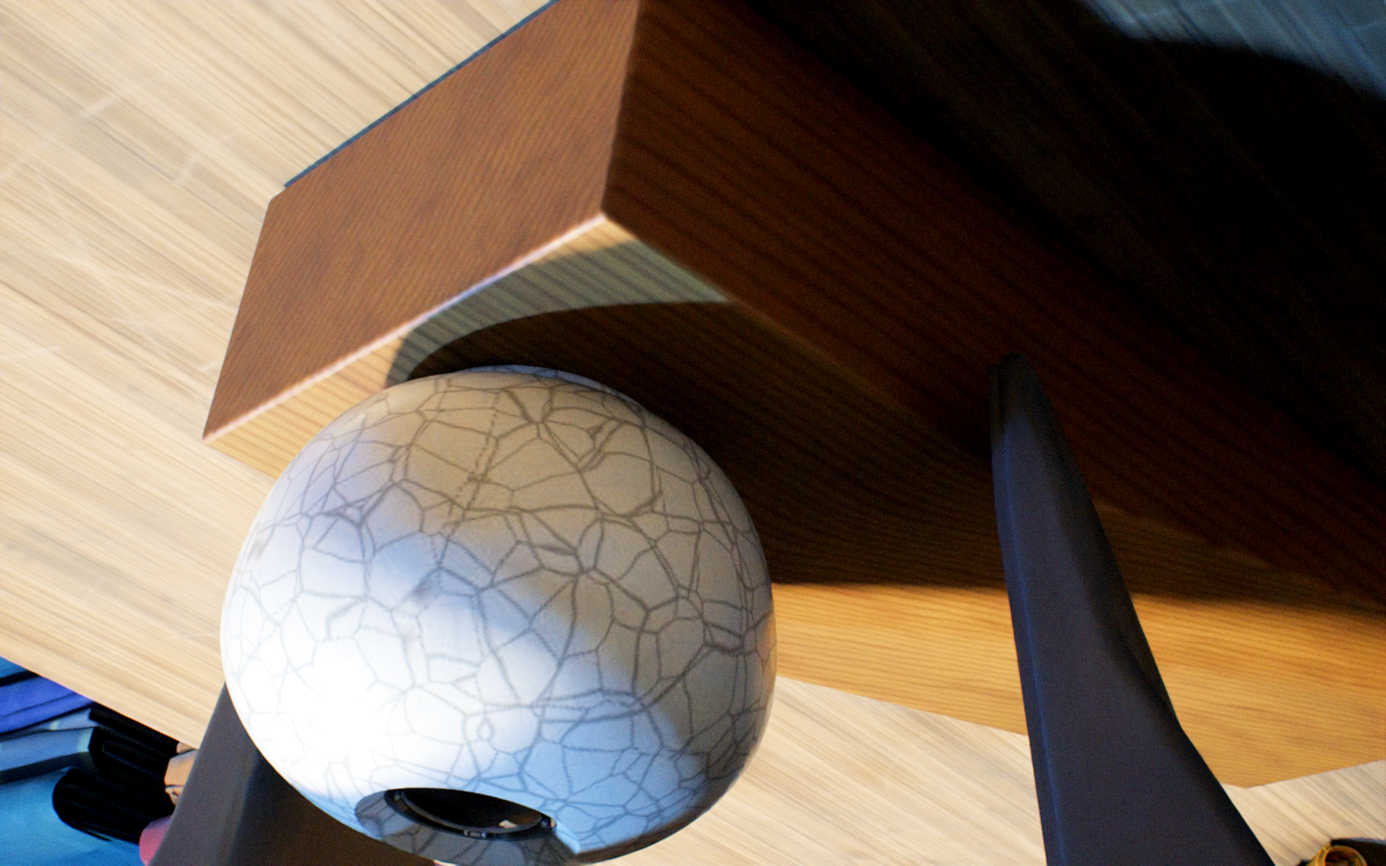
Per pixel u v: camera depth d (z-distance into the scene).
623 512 0.141
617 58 0.147
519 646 0.136
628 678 0.138
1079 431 0.169
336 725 0.141
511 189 0.150
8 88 0.179
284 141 0.181
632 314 0.148
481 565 0.136
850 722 0.273
